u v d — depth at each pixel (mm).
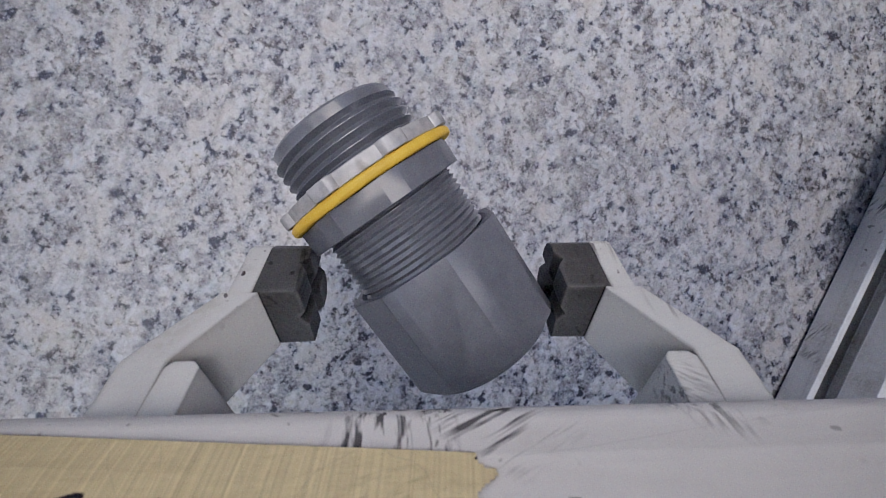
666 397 66
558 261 89
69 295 165
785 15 198
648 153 192
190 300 170
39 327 164
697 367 64
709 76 194
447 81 180
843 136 203
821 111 201
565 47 186
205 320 72
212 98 169
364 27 175
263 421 50
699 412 51
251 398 174
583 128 188
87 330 166
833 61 201
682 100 193
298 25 172
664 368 66
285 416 51
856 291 190
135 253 167
